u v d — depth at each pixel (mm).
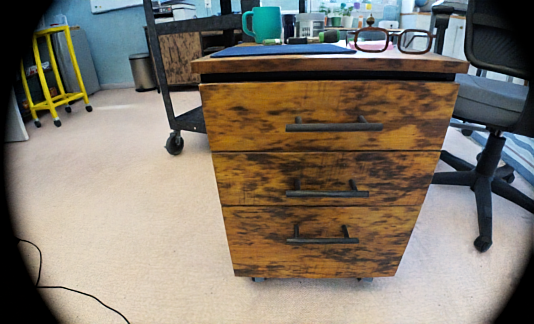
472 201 897
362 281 636
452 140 1398
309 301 594
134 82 2810
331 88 345
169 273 673
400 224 469
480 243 668
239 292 622
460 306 539
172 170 1187
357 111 360
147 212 912
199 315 565
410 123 365
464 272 626
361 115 363
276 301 598
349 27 2474
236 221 483
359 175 416
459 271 632
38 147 1513
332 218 468
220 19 888
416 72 344
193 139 1514
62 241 765
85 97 2129
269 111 366
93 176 1153
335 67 327
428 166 401
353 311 564
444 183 882
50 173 1188
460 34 2234
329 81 341
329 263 536
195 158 1290
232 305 590
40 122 2047
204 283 646
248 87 349
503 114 580
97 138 1597
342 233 487
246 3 819
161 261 710
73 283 621
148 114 2018
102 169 1213
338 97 351
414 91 340
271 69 333
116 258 715
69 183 1098
